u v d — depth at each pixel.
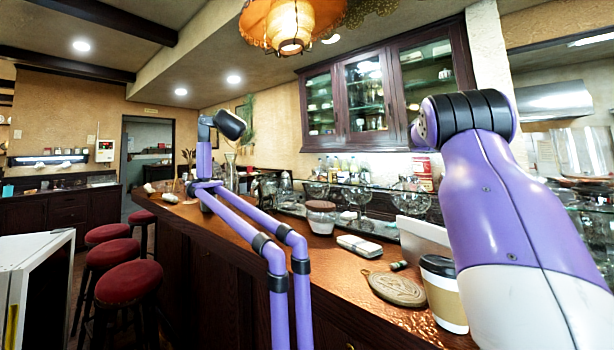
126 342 1.451
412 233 0.553
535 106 2.568
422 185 1.689
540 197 0.150
